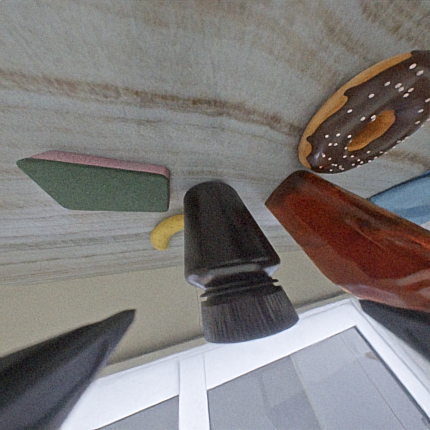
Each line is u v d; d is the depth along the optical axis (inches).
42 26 2.36
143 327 15.77
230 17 2.62
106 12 2.35
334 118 3.66
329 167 5.05
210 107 3.81
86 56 2.71
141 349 14.36
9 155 3.94
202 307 2.82
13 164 4.16
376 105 3.28
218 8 2.51
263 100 3.89
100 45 2.63
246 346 17.89
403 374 18.70
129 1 2.31
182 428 12.45
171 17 2.51
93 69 2.86
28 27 2.34
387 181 9.25
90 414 12.84
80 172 3.70
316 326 21.42
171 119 3.89
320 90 3.93
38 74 2.79
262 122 4.41
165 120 3.88
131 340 14.74
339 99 3.54
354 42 3.21
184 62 3.01
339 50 3.29
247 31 2.80
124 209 5.34
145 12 2.42
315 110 4.39
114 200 4.83
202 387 14.53
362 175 8.08
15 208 5.60
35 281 14.06
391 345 20.98
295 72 3.49
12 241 7.49
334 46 3.21
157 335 15.45
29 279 13.22
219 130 4.39
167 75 3.13
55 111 3.31
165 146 4.52
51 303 15.90
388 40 3.29
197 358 16.17
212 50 2.93
